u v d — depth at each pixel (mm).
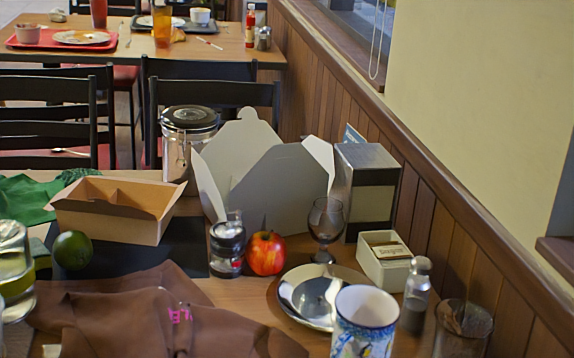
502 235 905
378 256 997
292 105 2592
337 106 1871
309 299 960
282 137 2837
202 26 2824
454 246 1086
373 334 746
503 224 932
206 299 926
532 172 856
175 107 1274
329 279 1012
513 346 897
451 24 1107
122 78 2937
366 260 1030
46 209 1077
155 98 1669
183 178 1235
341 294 802
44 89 1615
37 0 7241
